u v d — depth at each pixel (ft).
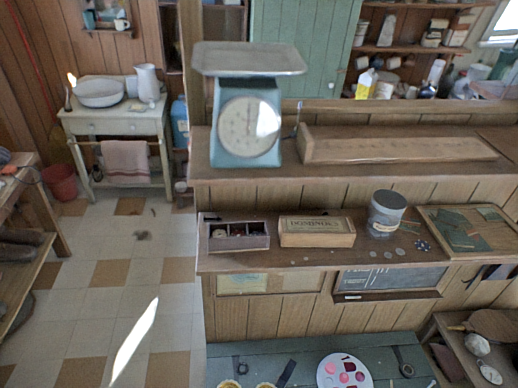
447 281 4.392
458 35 8.015
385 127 2.759
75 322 6.508
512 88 2.849
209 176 2.117
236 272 2.719
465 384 4.782
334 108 2.643
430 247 3.009
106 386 5.662
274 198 3.201
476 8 8.200
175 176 10.251
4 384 5.669
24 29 7.586
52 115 8.713
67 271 7.411
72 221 8.599
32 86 8.361
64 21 7.537
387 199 2.889
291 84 7.476
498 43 8.622
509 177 2.324
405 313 4.821
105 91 8.313
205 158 2.274
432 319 4.876
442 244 2.999
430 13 8.144
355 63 8.337
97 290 7.081
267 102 1.977
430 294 4.339
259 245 2.834
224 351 4.735
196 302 6.974
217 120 2.004
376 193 2.945
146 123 7.781
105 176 9.101
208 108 2.543
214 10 7.623
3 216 5.368
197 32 2.218
